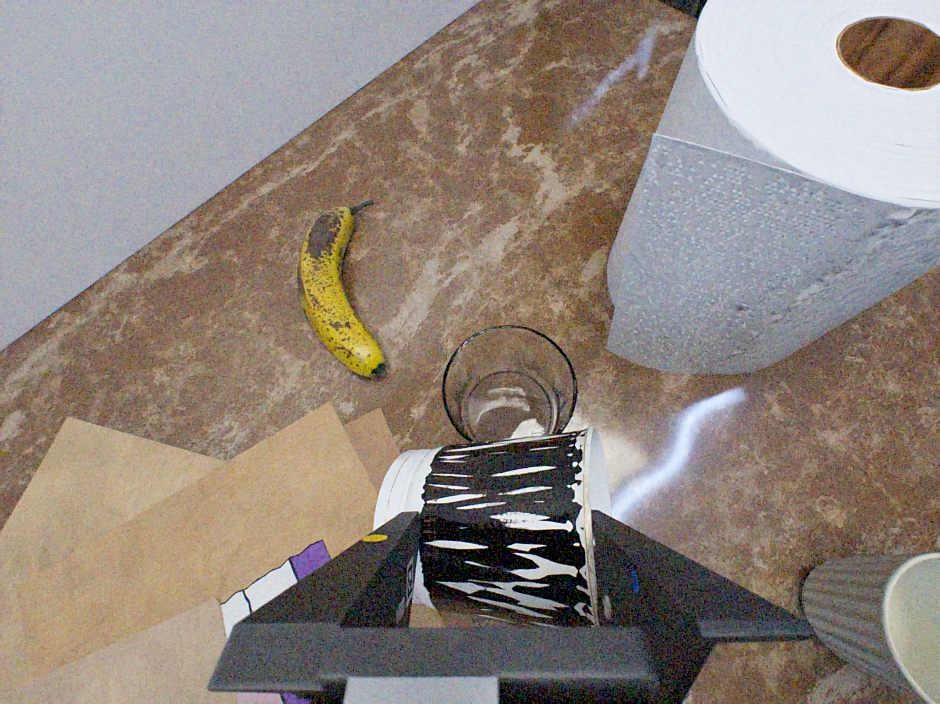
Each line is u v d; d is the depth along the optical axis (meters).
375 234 0.433
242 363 0.392
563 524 0.155
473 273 0.409
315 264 0.382
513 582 0.160
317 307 0.367
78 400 0.389
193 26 0.359
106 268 0.433
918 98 0.191
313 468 0.351
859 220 0.185
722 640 0.076
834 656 0.286
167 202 0.435
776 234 0.209
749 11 0.219
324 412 0.368
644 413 0.352
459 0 0.528
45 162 0.347
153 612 0.320
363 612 0.093
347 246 0.430
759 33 0.213
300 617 0.081
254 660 0.074
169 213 0.443
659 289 0.278
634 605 0.110
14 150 0.330
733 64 0.206
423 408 0.365
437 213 0.437
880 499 0.318
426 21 0.514
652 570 0.102
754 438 0.339
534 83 0.493
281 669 0.073
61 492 0.359
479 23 0.537
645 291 0.286
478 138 0.469
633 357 0.361
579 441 0.176
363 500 0.338
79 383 0.395
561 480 0.163
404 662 0.069
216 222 0.452
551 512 0.158
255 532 0.335
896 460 0.327
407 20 0.495
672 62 0.491
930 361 0.351
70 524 0.349
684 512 0.324
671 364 0.351
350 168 0.466
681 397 0.354
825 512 0.317
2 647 0.320
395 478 0.196
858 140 0.186
